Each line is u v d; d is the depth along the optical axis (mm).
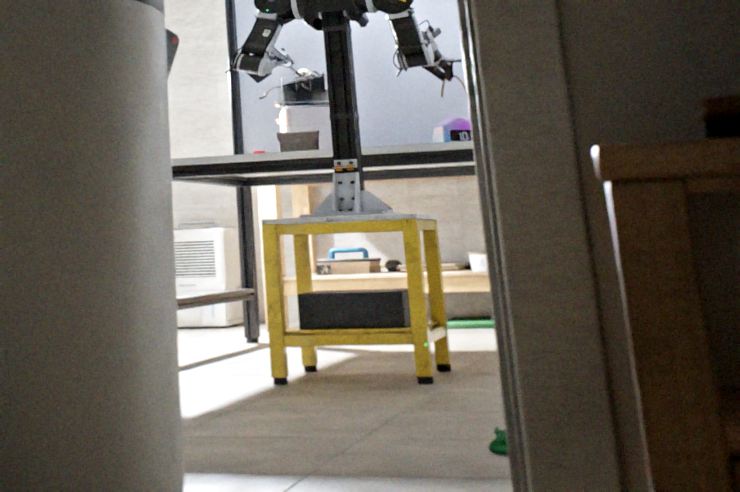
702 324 658
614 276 995
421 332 2836
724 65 1013
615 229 685
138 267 927
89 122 922
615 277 995
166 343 947
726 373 953
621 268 678
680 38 1029
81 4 946
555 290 993
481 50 1062
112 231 913
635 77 1031
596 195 1016
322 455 1914
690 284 665
